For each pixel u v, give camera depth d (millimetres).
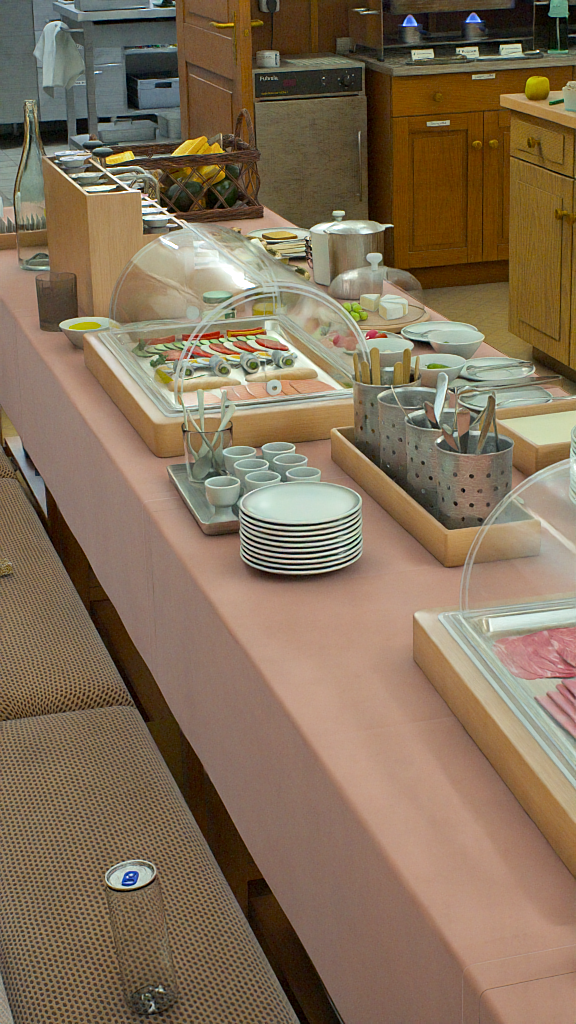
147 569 2746
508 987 1554
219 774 2435
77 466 3265
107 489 2998
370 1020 1879
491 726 1909
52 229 4091
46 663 2896
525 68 7049
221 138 4872
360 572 2440
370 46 7190
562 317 5824
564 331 5823
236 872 2796
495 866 1737
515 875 1721
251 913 2850
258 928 2852
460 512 2465
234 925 2205
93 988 2071
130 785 2521
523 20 7293
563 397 3102
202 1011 2022
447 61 6953
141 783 2530
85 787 2507
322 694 2096
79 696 2819
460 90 7003
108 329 3545
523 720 1885
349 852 1881
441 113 7010
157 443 2912
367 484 2722
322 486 2511
